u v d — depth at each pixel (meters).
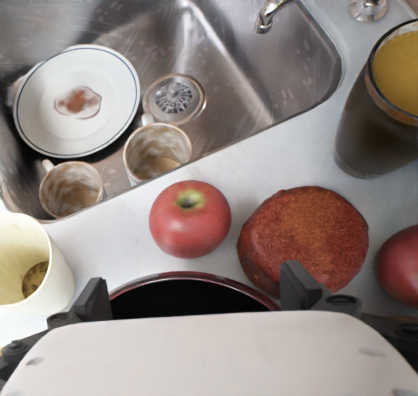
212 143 0.590
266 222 0.328
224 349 0.102
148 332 0.122
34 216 0.545
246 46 0.564
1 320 0.437
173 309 0.353
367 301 0.348
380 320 0.131
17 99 0.680
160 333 0.120
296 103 0.508
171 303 0.348
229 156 0.407
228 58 0.606
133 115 0.616
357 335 0.101
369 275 0.351
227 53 0.606
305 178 0.383
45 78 0.681
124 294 0.329
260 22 0.365
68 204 0.625
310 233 0.316
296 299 0.154
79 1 0.607
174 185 0.360
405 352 0.118
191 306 0.346
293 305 0.160
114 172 0.622
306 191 0.326
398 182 0.360
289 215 0.323
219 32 0.612
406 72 0.275
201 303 0.339
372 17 0.392
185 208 0.348
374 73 0.281
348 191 0.370
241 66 0.592
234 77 0.600
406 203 0.354
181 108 0.668
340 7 0.408
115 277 0.413
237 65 0.596
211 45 0.621
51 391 0.100
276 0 0.348
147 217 0.417
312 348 0.097
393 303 0.342
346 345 0.097
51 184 0.570
